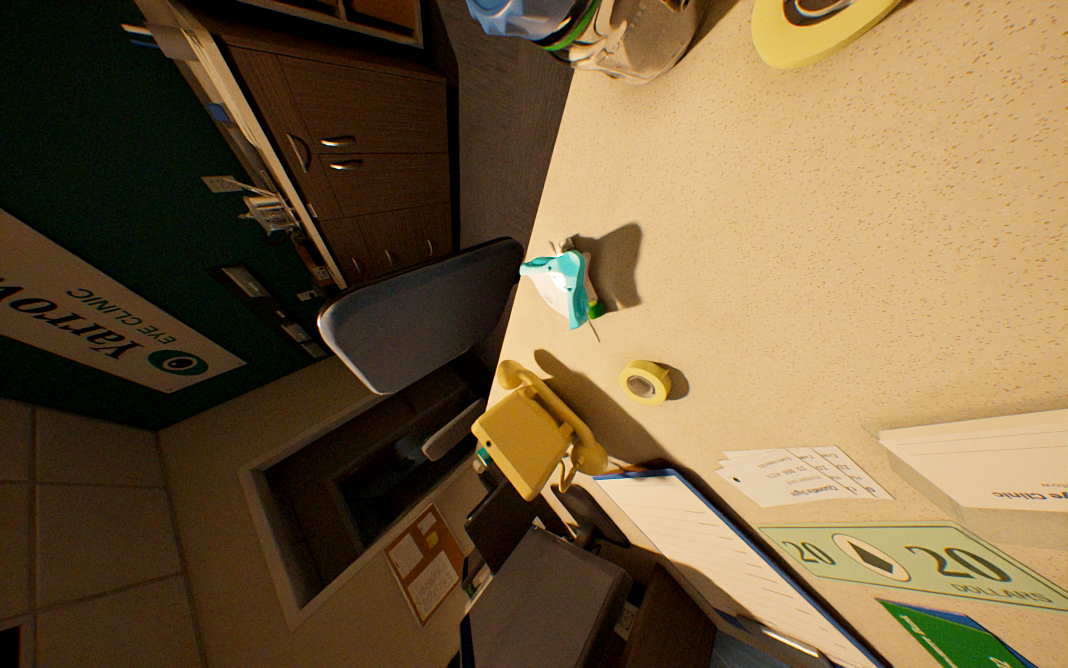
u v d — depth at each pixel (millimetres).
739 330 190
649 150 176
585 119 196
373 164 1067
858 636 243
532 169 1051
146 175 992
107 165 920
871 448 167
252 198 962
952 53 94
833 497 197
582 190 227
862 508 188
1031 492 120
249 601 1355
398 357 524
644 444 339
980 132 97
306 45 790
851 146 119
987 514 144
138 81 856
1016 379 117
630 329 263
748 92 133
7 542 911
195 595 1324
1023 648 161
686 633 423
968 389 128
